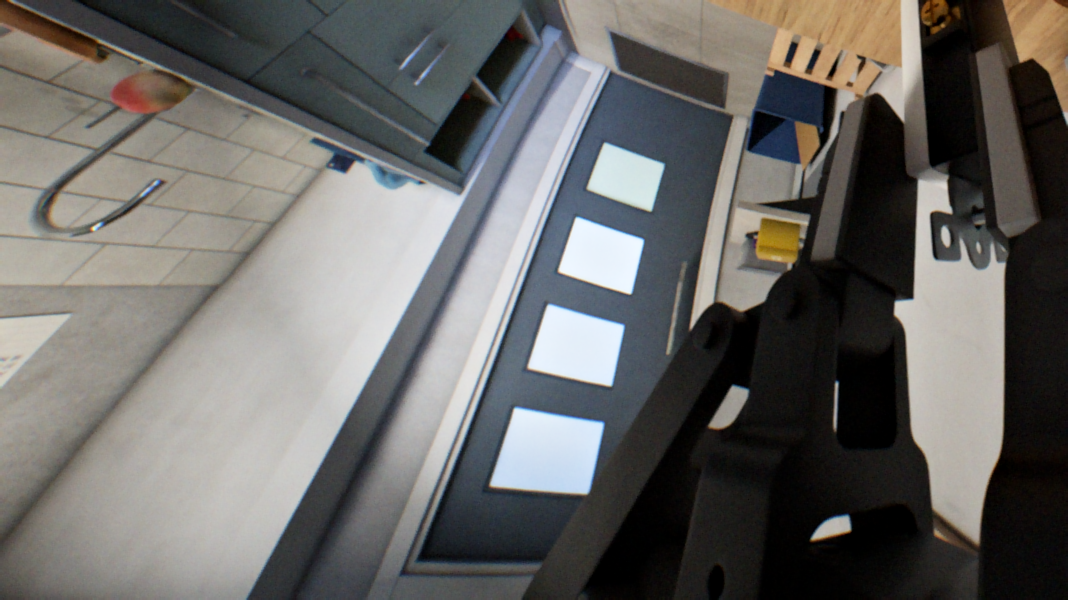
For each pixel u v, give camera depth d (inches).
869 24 6.68
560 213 39.65
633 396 29.96
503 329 23.71
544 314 29.21
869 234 2.07
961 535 7.83
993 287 13.88
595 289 36.61
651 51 56.24
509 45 41.72
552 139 44.84
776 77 50.13
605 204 46.08
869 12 6.45
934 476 10.71
